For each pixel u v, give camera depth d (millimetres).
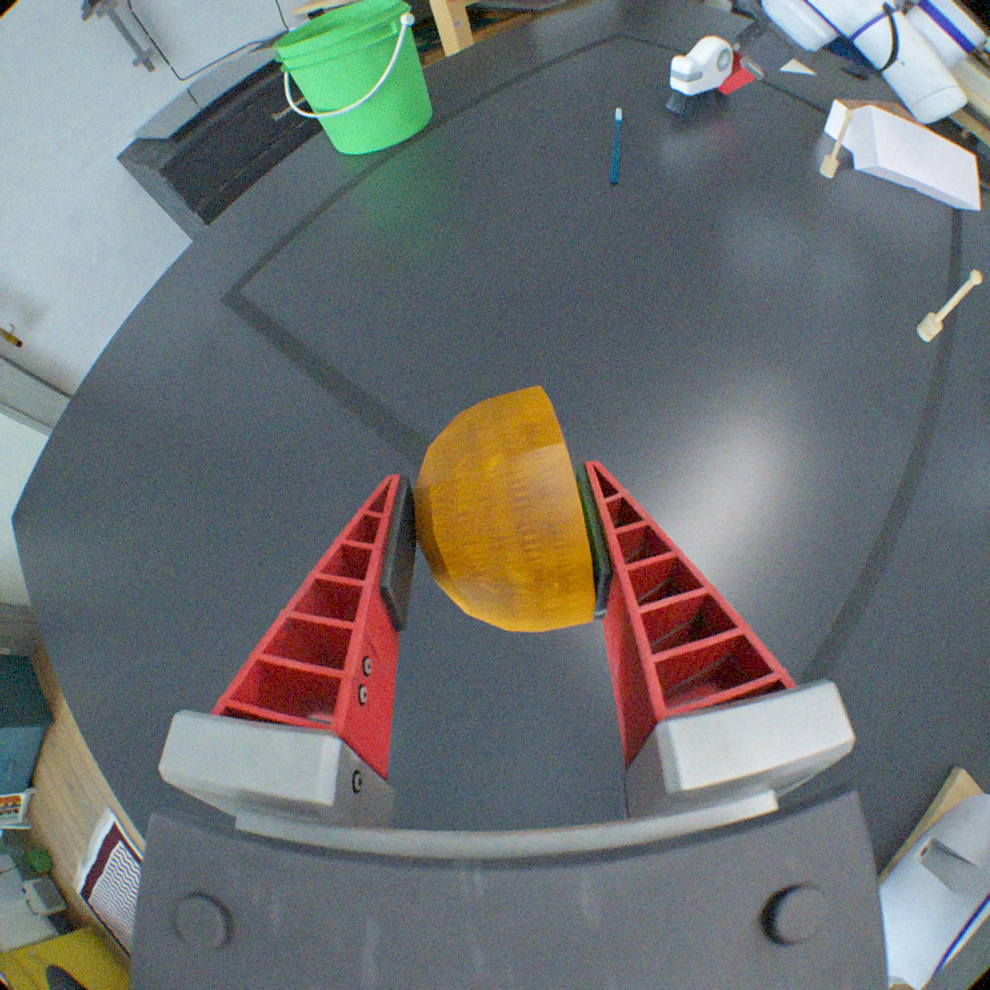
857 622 258
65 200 672
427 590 322
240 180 703
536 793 272
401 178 451
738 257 350
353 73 352
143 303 496
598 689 285
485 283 383
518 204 406
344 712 57
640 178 394
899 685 236
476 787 279
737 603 282
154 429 418
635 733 63
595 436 330
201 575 359
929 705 222
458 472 85
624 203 386
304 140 741
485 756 285
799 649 264
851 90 418
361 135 449
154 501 392
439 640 311
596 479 97
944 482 264
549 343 356
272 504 363
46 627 390
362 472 354
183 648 345
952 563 246
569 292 366
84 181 685
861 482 282
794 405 308
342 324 399
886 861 189
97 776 1092
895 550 263
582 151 418
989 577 231
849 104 333
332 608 85
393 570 85
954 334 289
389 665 82
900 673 238
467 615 313
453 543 86
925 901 118
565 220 390
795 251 343
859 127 310
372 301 400
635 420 328
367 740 64
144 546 381
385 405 367
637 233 373
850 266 329
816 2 178
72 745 1144
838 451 292
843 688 248
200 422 404
